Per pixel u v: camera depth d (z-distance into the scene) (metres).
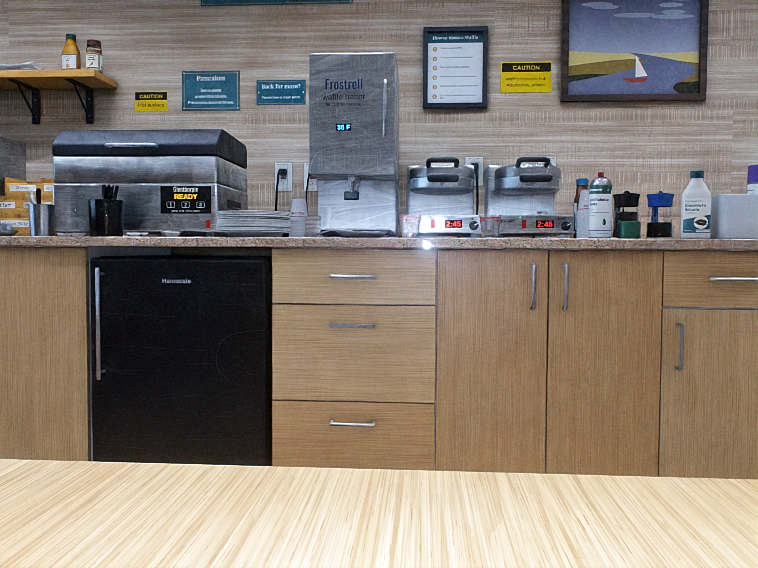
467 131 2.738
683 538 0.291
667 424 2.024
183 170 2.253
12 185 2.512
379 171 2.219
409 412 2.076
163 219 2.264
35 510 0.318
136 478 0.364
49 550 0.276
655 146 2.691
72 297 2.133
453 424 2.068
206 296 2.090
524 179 2.106
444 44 2.722
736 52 2.655
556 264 2.027
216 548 0.279
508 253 2.035
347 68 2.212
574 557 0.272
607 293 2.020
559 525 0.304
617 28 2.674
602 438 2.039
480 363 2.055
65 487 0.349
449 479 0.365
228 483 0.357
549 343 2.038
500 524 0.305
